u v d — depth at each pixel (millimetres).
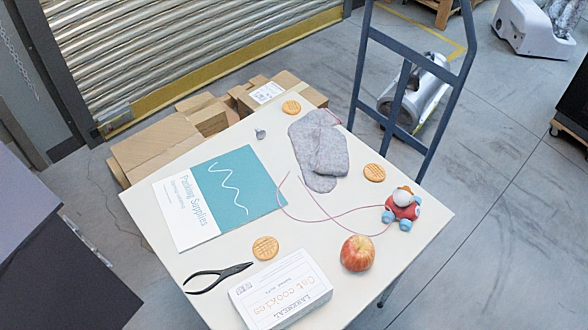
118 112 1960
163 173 944
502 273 1505
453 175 1861
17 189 887
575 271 1479
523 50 2547
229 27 2175
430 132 2057
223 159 963
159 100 2149
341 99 2227
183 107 1838
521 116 2157
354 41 2637
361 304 729
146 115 2123
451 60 2517
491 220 1683
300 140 994
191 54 2117
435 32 2758
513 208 1723
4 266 762
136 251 1593
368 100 2223
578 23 3099
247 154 973
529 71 2479
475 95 2275
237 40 2293
